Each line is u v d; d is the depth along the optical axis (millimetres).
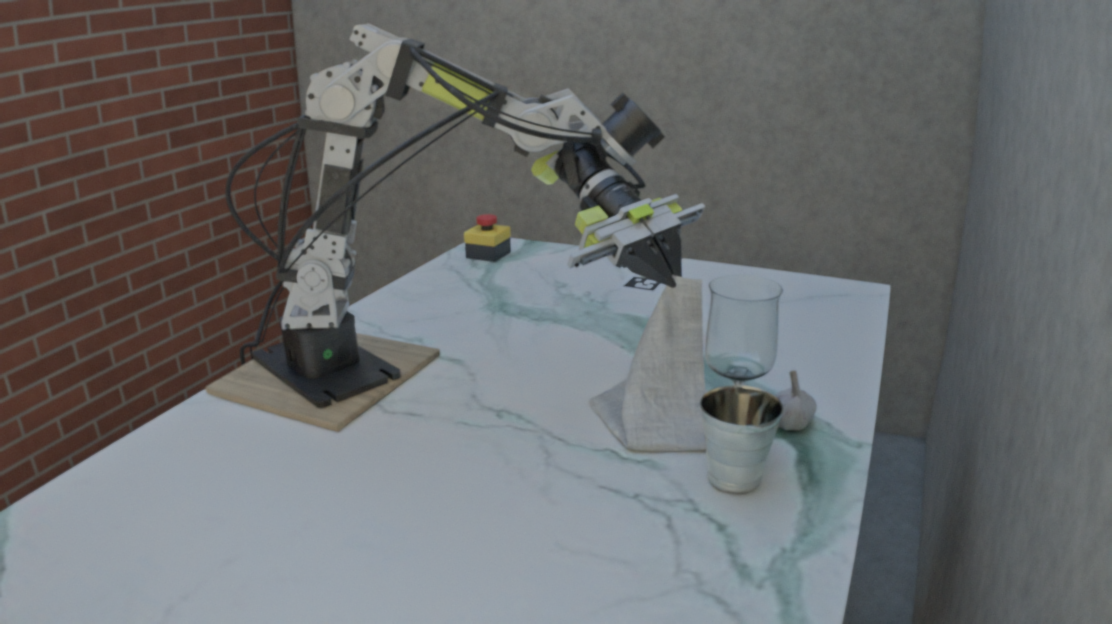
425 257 2889
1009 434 934
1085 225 673
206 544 723
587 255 889
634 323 1217
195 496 799
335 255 970
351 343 1042
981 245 1559
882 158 2071
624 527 750
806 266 2279
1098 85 646
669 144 2335
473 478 835
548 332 1193
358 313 1282
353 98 896
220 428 936
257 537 737
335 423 927
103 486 810
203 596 653
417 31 2571
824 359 1079
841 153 2118
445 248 2834
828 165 2147
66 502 777
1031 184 1007
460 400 999
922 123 1988
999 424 1024
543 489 814
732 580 670
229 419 957
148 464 856
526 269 1466
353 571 693
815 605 632
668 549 716
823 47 2037
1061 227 784
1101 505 497
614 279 1405
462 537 741
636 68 2295
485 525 758
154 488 810
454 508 785
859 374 1032
